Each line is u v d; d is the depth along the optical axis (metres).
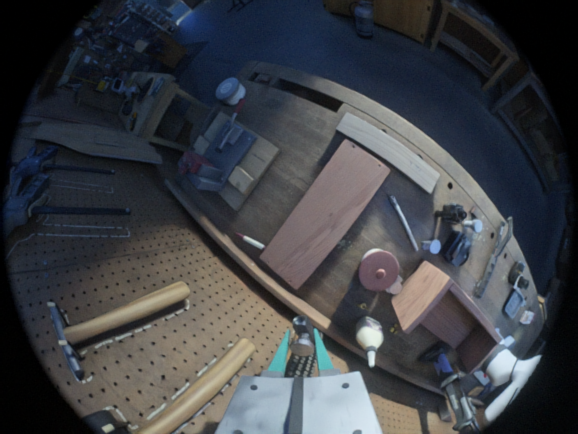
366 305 0.436
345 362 0.370
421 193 0.383
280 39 1.388
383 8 0.683
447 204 0.356
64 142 0.213
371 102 0.410
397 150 0.382
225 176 0.519
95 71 1.260
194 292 0.337
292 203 0.494
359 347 0.406
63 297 0.090
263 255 0.506
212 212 0.583
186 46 1.971
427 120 1.025
